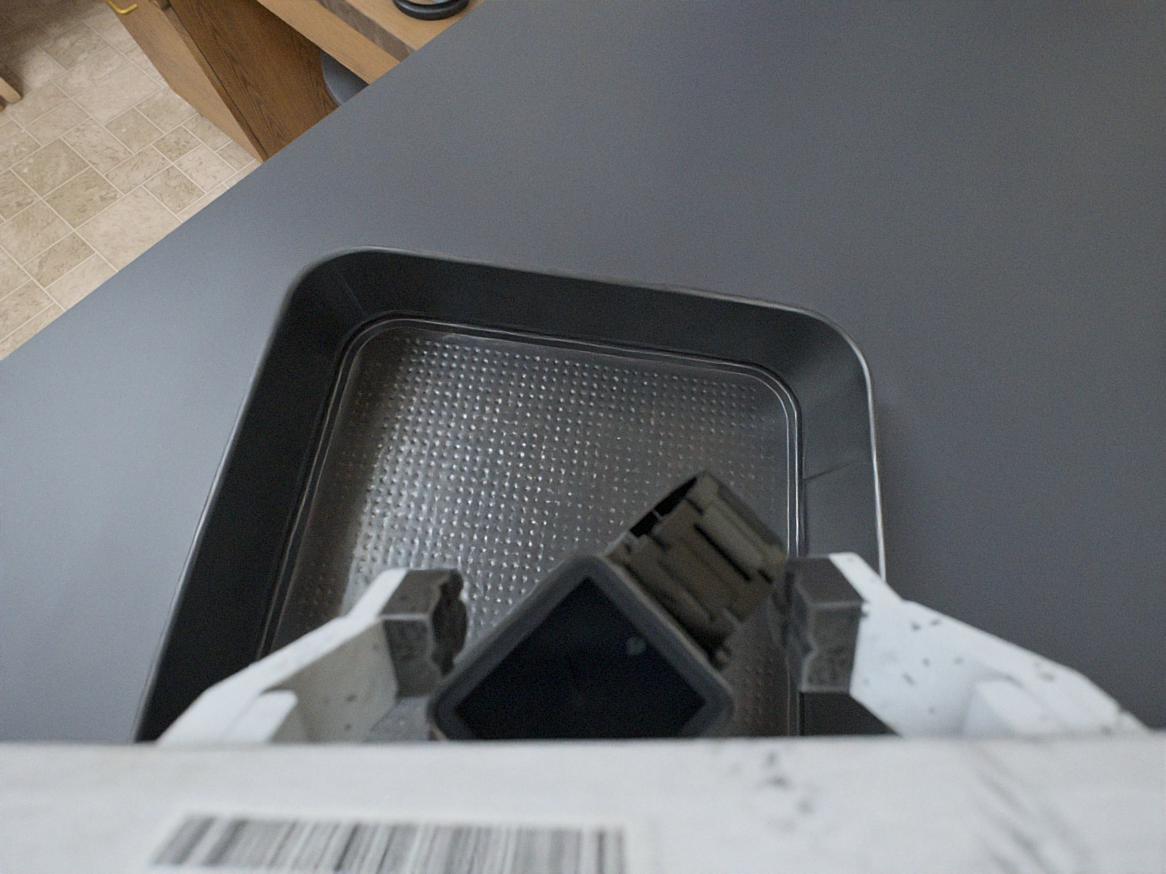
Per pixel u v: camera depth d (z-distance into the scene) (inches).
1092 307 11.30
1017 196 12.16
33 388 9.28
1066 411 10.46
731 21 13.38
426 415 9.57
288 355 7.86
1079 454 10.18
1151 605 9.33
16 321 45.42
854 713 6.92
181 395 9.41
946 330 10.87
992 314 11.07
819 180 11.91
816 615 3.01
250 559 7.59
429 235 10.79
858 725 6.81
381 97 11.86
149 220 49.38
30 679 7.88
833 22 13.63
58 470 8.87
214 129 53.16
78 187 50.04
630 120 12.11
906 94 12.97
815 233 11.43
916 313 10.95
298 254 10.46
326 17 21.06
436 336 10.07
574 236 11.00
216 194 50.74
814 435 9.13
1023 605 9.19
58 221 48.75
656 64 12.72
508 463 9.40
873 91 12.92
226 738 2.25
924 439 10.07
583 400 9.85
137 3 36.82
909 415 10.20
